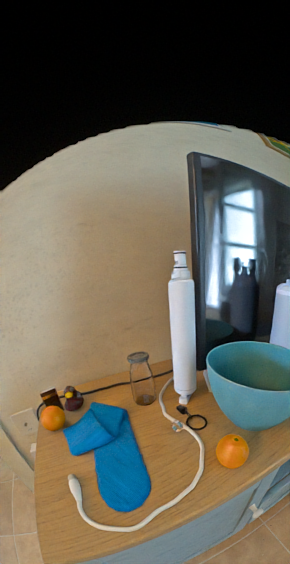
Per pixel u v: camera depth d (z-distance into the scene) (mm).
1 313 334
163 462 302
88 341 479
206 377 480
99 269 405
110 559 226
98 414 377
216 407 409
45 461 297
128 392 467
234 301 360
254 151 318
